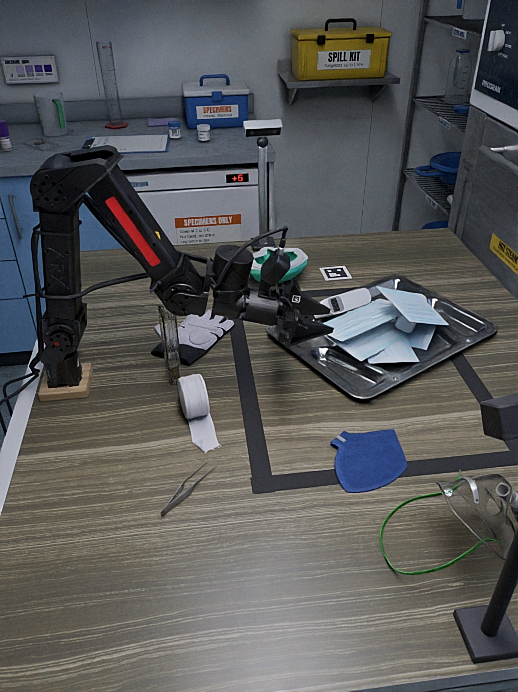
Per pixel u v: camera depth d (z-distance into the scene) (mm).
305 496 865
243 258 930
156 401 1043
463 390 1061
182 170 2215
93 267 1464
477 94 1776
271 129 1373
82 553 789
